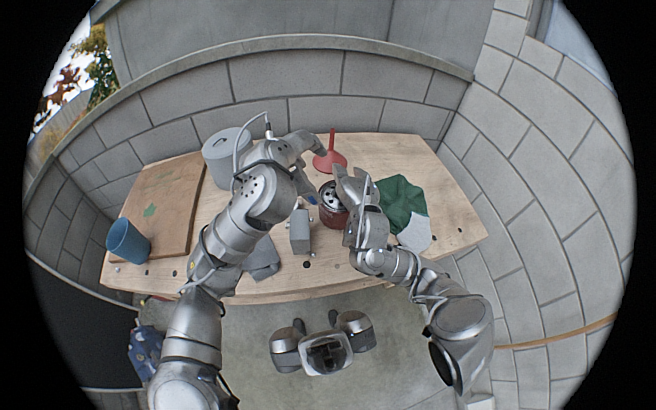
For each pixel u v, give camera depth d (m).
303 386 0.741
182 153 0.636
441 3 0.471
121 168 0.533
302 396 0.696
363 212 0.285
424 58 0.488
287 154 0.216
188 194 0.460
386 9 0.870
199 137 0.613
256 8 0.745
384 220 0.275
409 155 0.677
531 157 0.386
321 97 0.615
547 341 0.194
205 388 0.073
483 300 0.127
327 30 1.013
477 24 0.371
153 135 0.508
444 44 0.625
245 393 0.653
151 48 0.622
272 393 0.686
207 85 0.458
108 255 0.300
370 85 0.600
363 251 0.261
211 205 0.470
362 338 0.412
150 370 0.403
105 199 0.606
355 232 0.282
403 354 0.879
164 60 0.774
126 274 0.291
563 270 0.242
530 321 0.336
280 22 0.891
